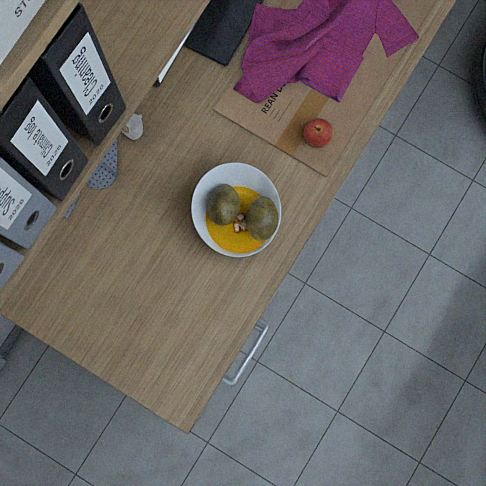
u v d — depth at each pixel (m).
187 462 2.253
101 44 1.136
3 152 0.881
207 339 1.584
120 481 2.242
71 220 1.628
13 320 1.589
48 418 2.273
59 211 1.090
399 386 2.297
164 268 1.610
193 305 1.597
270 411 2.281
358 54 1.683
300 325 2.328
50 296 1.598
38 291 1.600
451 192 2.406
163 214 1.631
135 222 1.628
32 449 2.257
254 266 1.612
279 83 1.668
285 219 1.631
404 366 2.307
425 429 2.274
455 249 2.373
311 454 2.259
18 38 0.736
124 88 1.124
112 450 2.258
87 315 1.591
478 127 2.445
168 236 1.623
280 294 2.344
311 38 1.662
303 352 2.313
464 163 2.423
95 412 2.277
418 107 2.456
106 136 1.110
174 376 1.570
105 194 1.638
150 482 2.242
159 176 1.646
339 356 2.312
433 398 2.291
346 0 1.706
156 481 2.243
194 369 1.573
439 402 2.289
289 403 2.286
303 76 1.654
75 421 2.272
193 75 1.688
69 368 2.300
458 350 2.317
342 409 2.283
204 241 1.546
